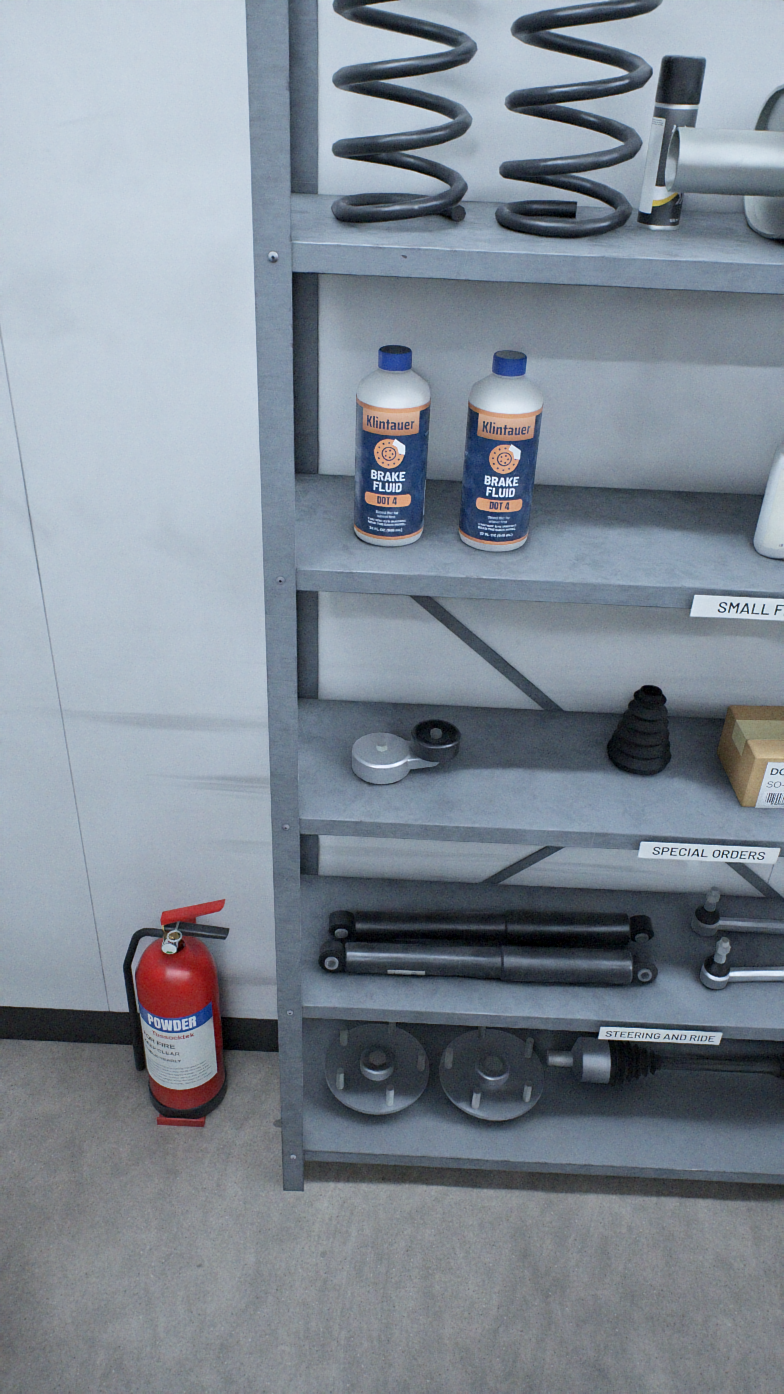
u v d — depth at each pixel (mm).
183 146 1281
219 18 1208
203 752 1778
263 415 1150
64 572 1601
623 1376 1700
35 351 1421
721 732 1670
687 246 1108
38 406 1462
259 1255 1841
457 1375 1693
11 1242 1844
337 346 1405
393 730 1641
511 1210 1926
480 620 1624
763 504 1312
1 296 1383
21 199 1319
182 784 1816
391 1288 1802
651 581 1258
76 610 1636
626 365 1407
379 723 1656
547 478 1497
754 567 1300
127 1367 1685
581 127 1257
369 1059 1941
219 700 1719
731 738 1557
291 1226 1886
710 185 1088
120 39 1223
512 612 1615
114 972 2077
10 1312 1747
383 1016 1678
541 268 1062
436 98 1155
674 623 1617
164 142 1279
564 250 1066
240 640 1657
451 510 1409
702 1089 2014
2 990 2116
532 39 1110
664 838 1462
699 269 1058
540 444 1470
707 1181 1987
